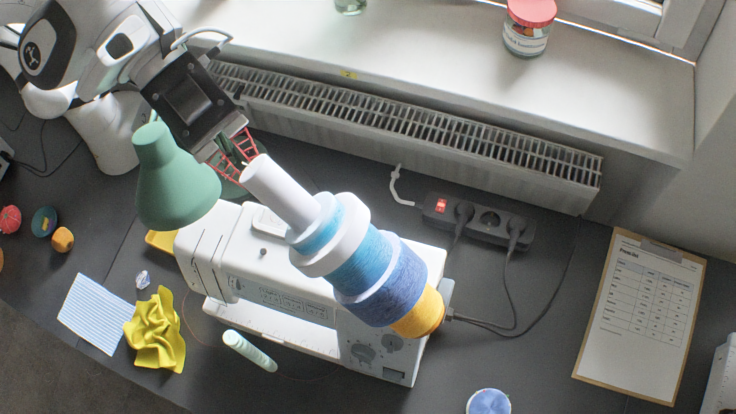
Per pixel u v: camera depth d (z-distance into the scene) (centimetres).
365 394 93.2
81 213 112.3
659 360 91.6
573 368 93.0
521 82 88.9
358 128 118.1
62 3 47.2
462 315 93.4
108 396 163.6
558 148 112.7
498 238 101.9
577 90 87.8
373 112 118.7
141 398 163.5
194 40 98.4
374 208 109.6
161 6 50.6
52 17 46.8
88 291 103.6
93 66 44.4
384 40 94.3
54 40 47.6
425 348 96.6
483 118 120.1
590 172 109.8
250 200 111.7
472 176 120.8
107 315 101.1
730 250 103.3
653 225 106.7
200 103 50.9
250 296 79.4
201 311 101.3
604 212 136.3
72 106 96.9
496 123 120.1
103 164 113.8
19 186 116.7
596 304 97.9
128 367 96.3
